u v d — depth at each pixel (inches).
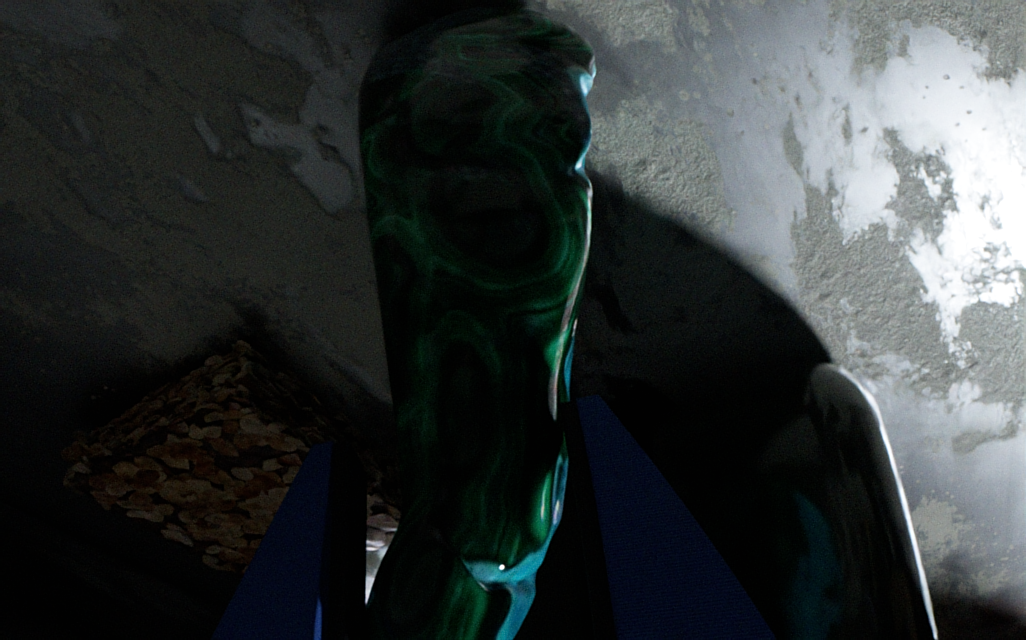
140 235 6.52
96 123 5.36
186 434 8.10
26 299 7.40
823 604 4.96
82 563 12.33
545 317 3.25
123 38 4.60
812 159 4.47
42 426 9.60
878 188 4.45
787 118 4.20
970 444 6.82
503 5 4.03
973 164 3.77
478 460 3.22
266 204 6.05
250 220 6.25
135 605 12.95
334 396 8.46
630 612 2.63
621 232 5.68
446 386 3.27
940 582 9.75
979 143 3.56
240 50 4.66
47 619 11.69
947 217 4.37
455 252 3.30
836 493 5.09
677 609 2.56
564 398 3.55
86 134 5.48
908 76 3.38
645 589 2.65
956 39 2.82
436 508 3.22
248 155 5.57
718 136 4.58
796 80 3.88
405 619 3.18
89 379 8.62
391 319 3.43
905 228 4.68
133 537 12.25
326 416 8.42
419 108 3.46
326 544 3.43
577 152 3.29
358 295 6.96
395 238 3.43
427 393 3.30
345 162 5.58
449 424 3.26
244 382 7.52
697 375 7.09
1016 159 3.46
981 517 8.01
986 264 4.59
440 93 3.46
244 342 7.44
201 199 6.09
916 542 4.93
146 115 5.27
